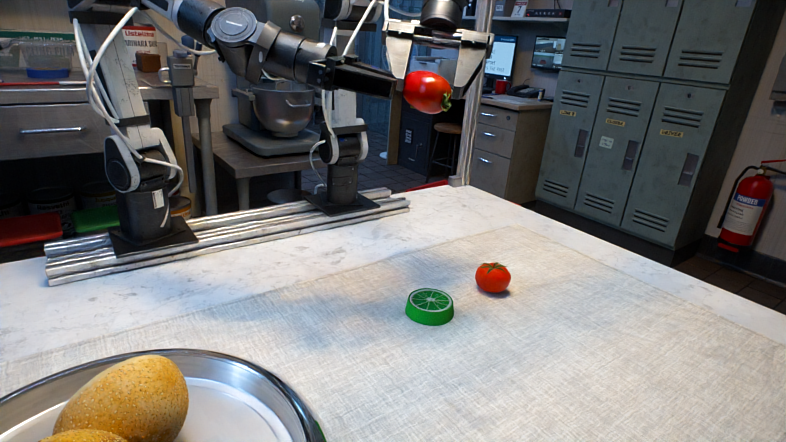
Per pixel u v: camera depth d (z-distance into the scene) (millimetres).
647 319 721
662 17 2290
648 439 500
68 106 1317
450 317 681
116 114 706
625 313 733
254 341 612
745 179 2337
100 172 2103
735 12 2050
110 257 739
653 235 2512
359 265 827
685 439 503
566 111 2806
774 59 2274
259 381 504
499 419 513
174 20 608
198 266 790
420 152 3853
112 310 658
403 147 4031
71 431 347
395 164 4153
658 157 2421
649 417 530
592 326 694
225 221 914
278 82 1928
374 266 827
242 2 1865
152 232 782
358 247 898
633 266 895
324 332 639
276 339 619
